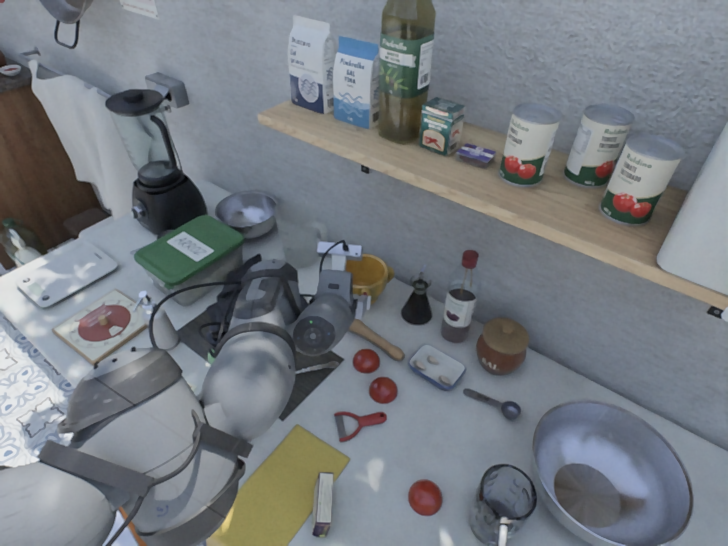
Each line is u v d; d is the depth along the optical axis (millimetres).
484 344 1051
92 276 1285
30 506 384
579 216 697
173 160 1303
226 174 1623
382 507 861
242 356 551
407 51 747
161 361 473
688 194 662
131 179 1903
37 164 2317
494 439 963
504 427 983
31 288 1247
